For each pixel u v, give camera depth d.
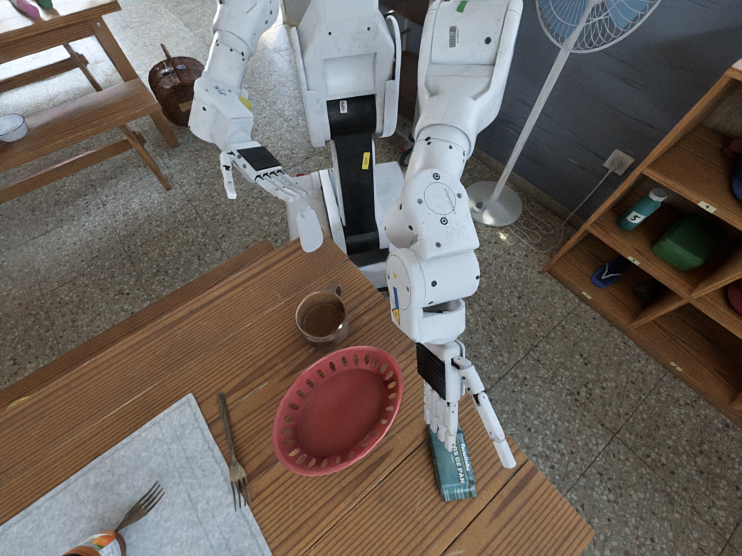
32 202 1.816
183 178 1.891
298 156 1.969
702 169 0.953
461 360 0.398
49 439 0.547
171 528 0.482
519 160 1.712
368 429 0.544
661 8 1.006
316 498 0.500
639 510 1.082
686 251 1.061
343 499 0.499
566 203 1.631
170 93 1.913
